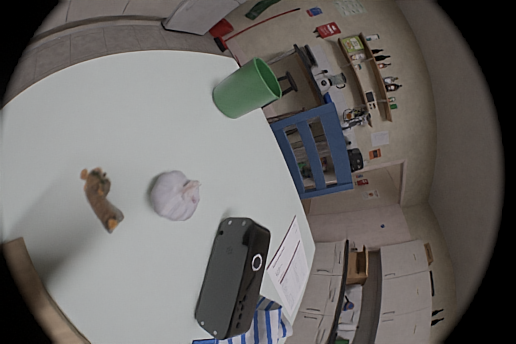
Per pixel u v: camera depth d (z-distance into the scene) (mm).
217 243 174
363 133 1602
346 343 570
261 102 209
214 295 128
